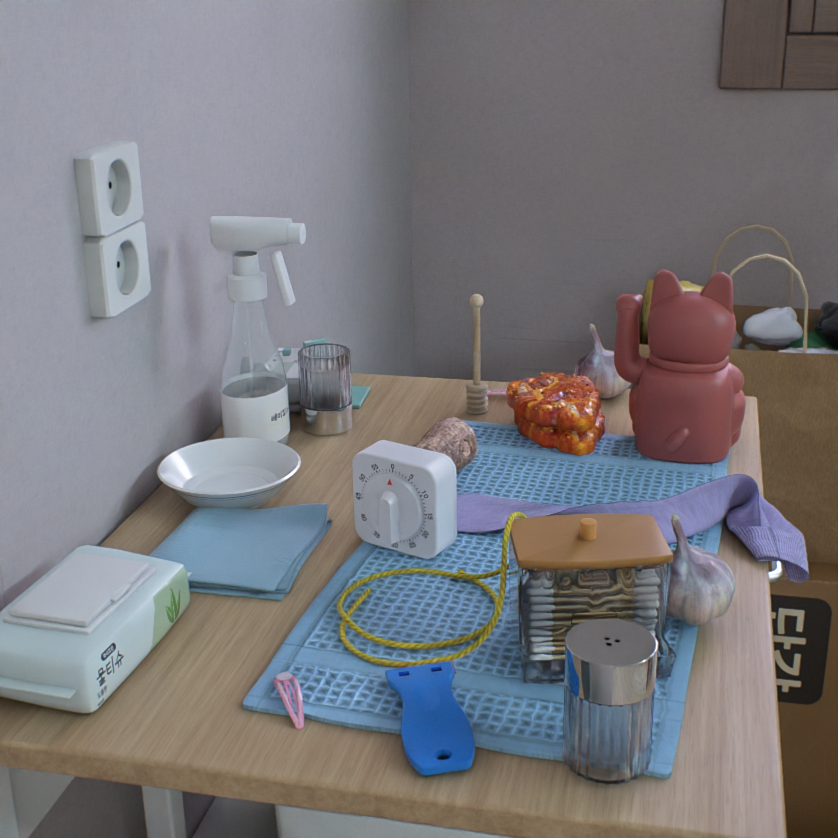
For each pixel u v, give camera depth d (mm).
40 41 798
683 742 674
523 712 697
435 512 849
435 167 1799
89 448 898
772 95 1663
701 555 777
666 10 1656
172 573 790
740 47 1633
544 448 1052
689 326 986
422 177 1809
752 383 1504
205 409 1106
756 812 620
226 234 1005
